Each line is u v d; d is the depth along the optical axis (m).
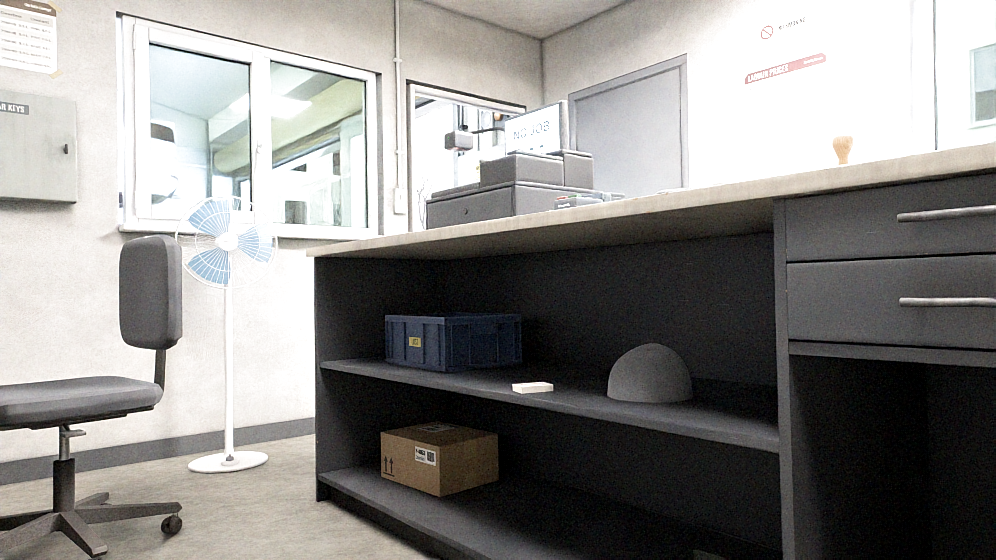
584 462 2.125
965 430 1.324
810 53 3.204
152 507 2.061
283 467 2.847
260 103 3.385
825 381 1.092
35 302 2.771
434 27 4.089
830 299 0.962
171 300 2.000
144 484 2.639
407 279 2.622
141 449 2.996
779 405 1.028
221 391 3.231
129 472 2.825
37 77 2.797
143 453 3.000
